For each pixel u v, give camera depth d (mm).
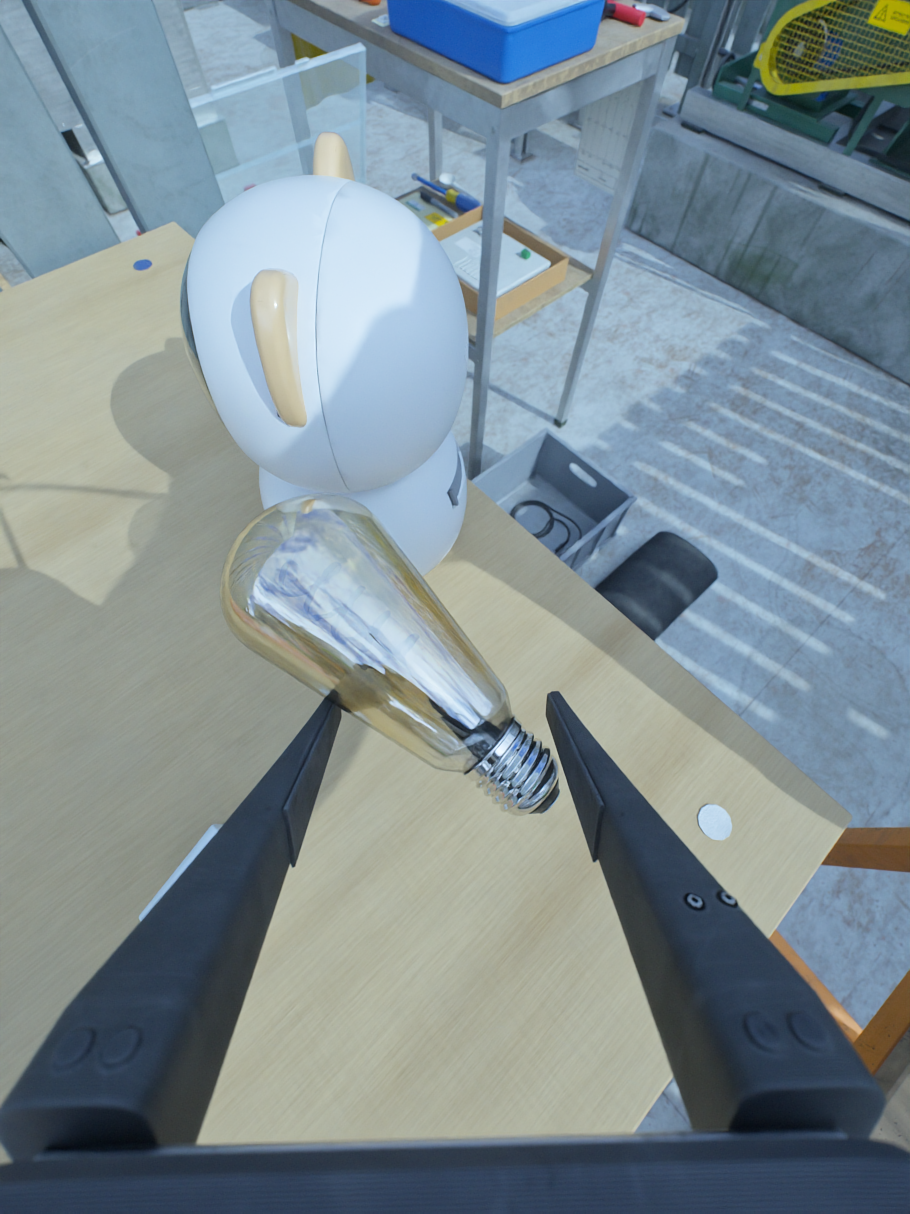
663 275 1775
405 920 239
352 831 255
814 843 255
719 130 1571
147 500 345
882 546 1283
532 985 228
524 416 1471
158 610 309
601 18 697
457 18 617
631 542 1282
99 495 347
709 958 77
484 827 257
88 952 232
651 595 1123
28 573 319
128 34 401
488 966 231
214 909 86
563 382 1535
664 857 97
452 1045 219
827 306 1574
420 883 246
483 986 228
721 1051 67
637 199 1806
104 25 390
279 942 235
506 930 237
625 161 884
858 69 1237
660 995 84
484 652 299
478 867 249
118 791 263
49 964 230
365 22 716
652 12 722
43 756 270
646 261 1810
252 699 285
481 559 327
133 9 394
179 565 323
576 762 134
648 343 1616
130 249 472
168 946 79
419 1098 211
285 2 803
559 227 1900
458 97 676
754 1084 62
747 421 1470
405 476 243
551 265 1058
